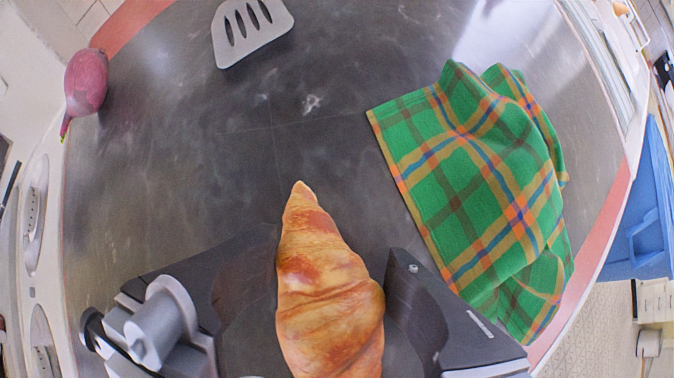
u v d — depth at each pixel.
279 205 0.160
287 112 0.175
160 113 0.183
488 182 0.130
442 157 0.151
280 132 0.171
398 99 0.173
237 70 0.186
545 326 0.115
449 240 0.143
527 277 0.113
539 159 0.114
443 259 0.145
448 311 0.081
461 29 0.192
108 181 0.171
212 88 0.184
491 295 0.134
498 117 0.140
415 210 0.154
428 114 0.170
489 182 0.130
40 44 0.119
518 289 0.137
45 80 0.164
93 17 0.224
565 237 0.143
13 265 0.145
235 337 0.142
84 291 0.148
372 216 0.156
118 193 0.168
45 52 0.136
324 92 0.177
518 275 0.119
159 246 0.156
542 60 0.188
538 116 0.150
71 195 0.172
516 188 0.118
